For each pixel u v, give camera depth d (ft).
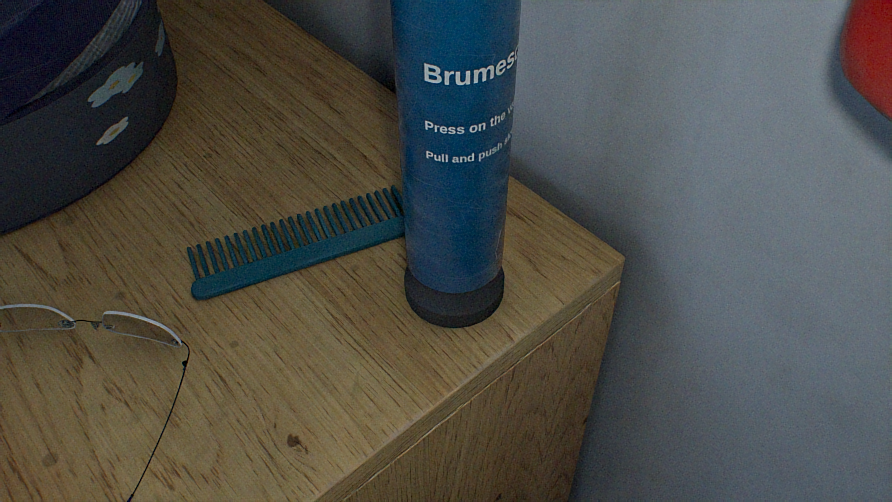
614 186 1.675
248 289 1.594
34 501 1.296
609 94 1.550
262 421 1.392
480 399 1.540
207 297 1.568
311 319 1.542
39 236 1.696
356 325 1.532
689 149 1.464
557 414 1.923
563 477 2.291
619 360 1.994
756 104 1.304
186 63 2.121
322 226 1.691
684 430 1.933
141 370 1.466
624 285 1.822
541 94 1.705
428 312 1.510
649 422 2.034
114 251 1.666
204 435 1.375
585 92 1.598
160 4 2.321
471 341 1.504
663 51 1.395
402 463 1.457
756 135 1.335
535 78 1.693
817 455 1.618
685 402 1.871
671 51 1.382
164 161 1.856
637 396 2.015
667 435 2.001
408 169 1.287
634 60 1.457
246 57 2.137
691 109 1.413
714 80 1.344
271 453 1.351
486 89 1.137
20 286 1.603
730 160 1.404
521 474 1.997
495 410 1.627
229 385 1.443
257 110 1.983
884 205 1.220
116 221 1.725
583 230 1.697
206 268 1.612
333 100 2.008
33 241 1.687
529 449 1.927
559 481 2.286
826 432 1.565
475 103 1.146
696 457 1.952
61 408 1.413
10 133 1.560
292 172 1.827
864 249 1.287
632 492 2.289
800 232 1.367
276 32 2.218
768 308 1.515
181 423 1.391
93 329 1.530
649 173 1.576
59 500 1.297
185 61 2.127
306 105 1.995
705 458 1.925
